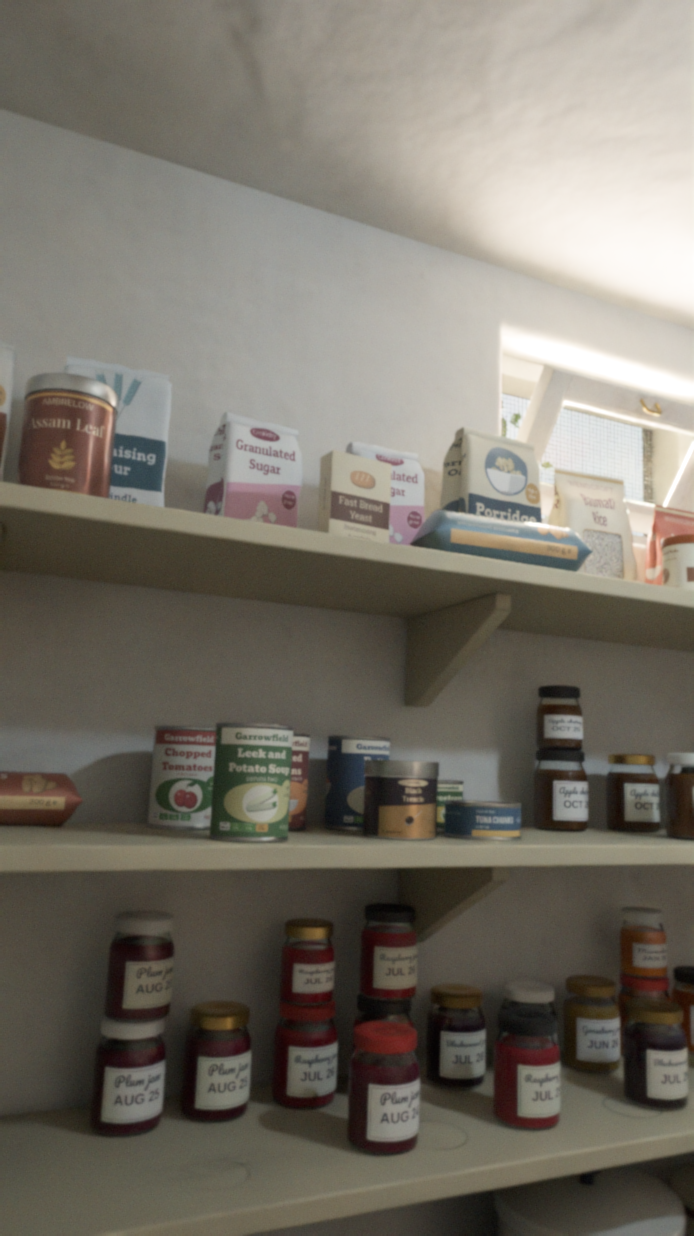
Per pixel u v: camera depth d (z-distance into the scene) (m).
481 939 1.191
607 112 1.041
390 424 1.242
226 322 1.158
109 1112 0.874
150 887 1.020
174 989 1.016
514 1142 0.900
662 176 1.147
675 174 1.143
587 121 1.056
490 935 1.198
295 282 1.210
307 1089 0.961
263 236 1.199
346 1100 0.997
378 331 1.256
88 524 0.787
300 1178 0.803
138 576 0.999
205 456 1.119
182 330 1.130
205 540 0.827
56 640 1.013
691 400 1.583
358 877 1.129
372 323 1.254
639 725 1.357
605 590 1.002
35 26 0.950
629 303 1.456
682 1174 1.184
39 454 0.791
